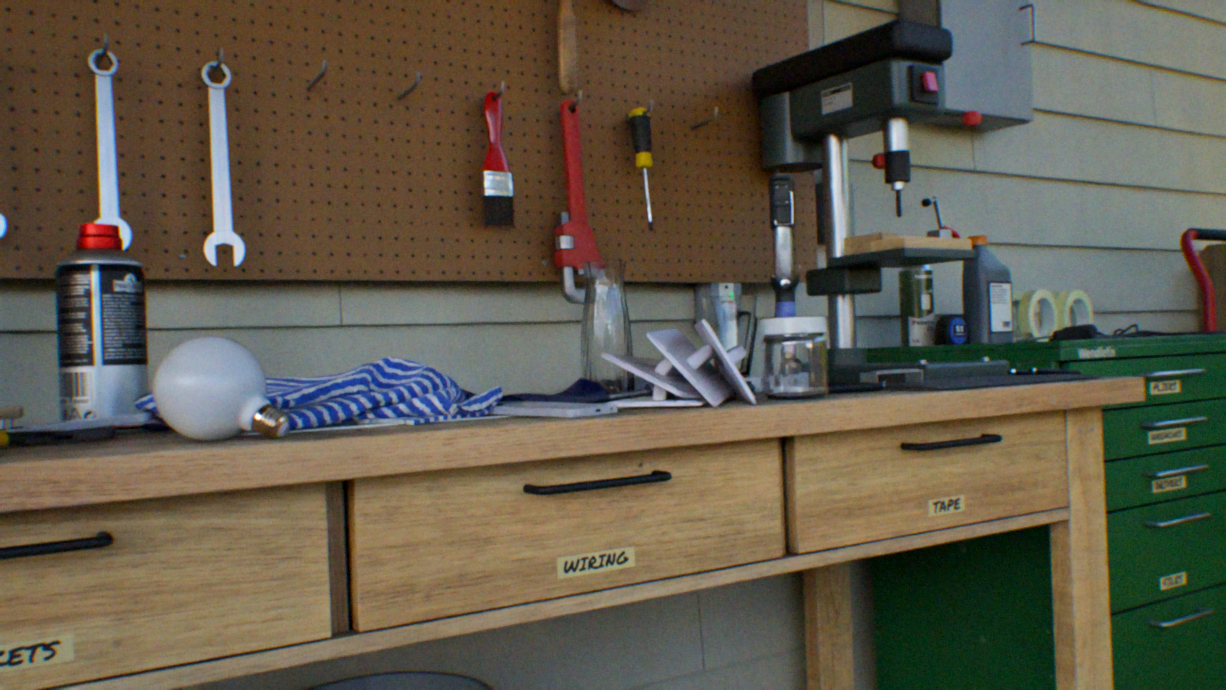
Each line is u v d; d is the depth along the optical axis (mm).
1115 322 2783
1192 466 2045
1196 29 3029
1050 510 1587
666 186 1933
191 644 931
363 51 1631
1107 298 2754
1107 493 1902
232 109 1524
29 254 1381
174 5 1485
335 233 1600
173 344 1534
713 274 1987
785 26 2099
